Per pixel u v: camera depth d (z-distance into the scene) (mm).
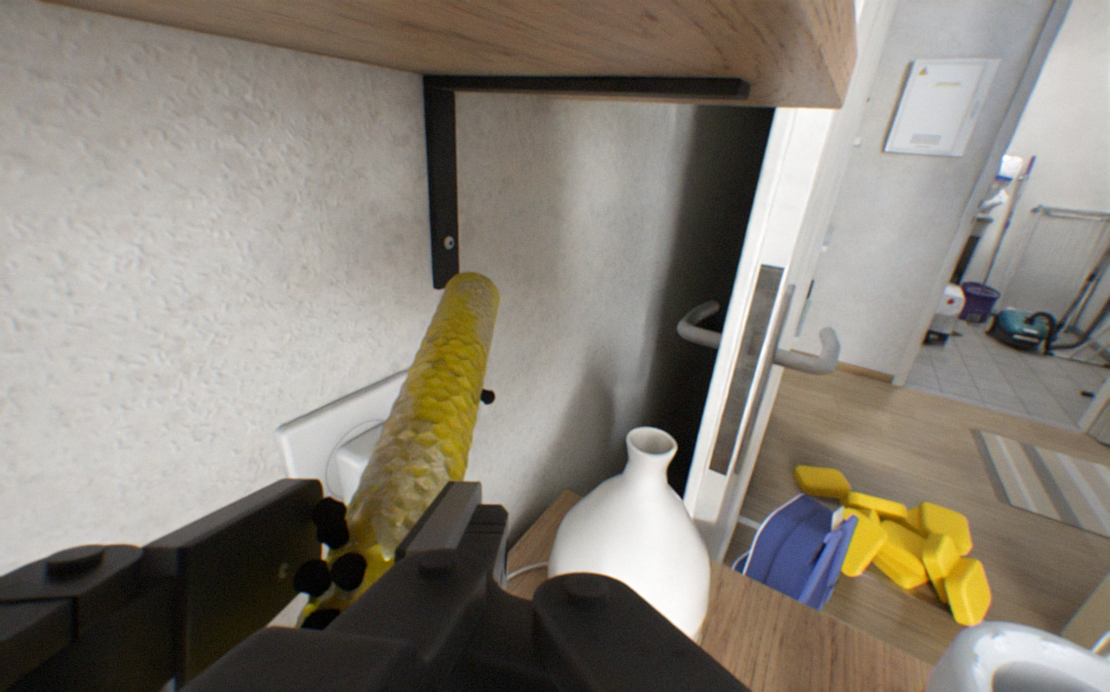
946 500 1877
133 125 158
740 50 125
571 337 501
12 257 143
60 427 164
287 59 193
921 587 1483
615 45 132
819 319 2925
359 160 233
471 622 51
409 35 141
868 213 2613
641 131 509
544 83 214
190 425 200
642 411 842
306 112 205
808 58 129
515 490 487
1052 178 3829
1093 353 3276
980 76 2145
